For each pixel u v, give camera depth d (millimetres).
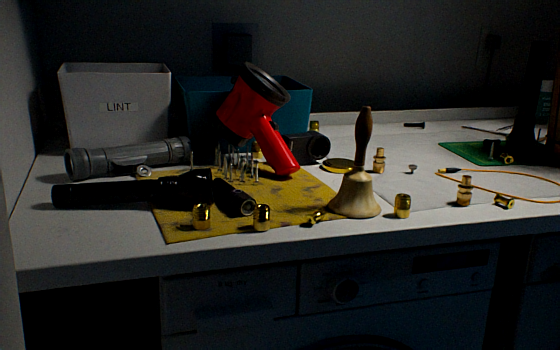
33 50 1143
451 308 993
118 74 1013
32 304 915
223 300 840
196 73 1365
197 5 1314
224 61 1354
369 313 940
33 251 670
